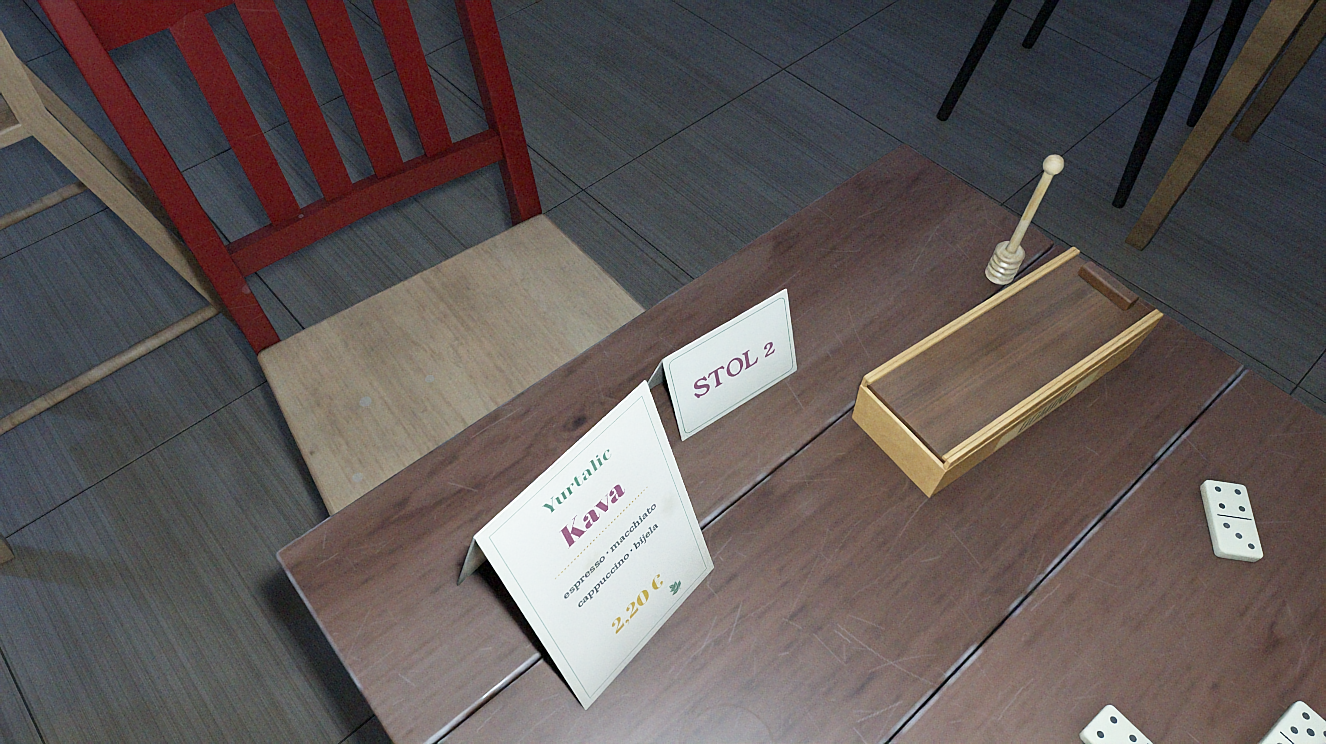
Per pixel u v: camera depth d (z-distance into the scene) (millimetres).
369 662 460
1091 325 541
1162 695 451
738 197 1743
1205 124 1432
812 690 452
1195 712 446
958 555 496
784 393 561
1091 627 472
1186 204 1735
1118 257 1650
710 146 1834
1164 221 1623
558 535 387
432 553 496
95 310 1567
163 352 1512
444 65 1995
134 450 1396
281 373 930
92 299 1582
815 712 446
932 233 646
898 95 1936
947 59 2015
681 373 513
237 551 1295
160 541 1304
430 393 915
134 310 1567
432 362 939
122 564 1283
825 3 2148
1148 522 509
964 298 609
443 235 1679
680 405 525
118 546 1299
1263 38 1297
